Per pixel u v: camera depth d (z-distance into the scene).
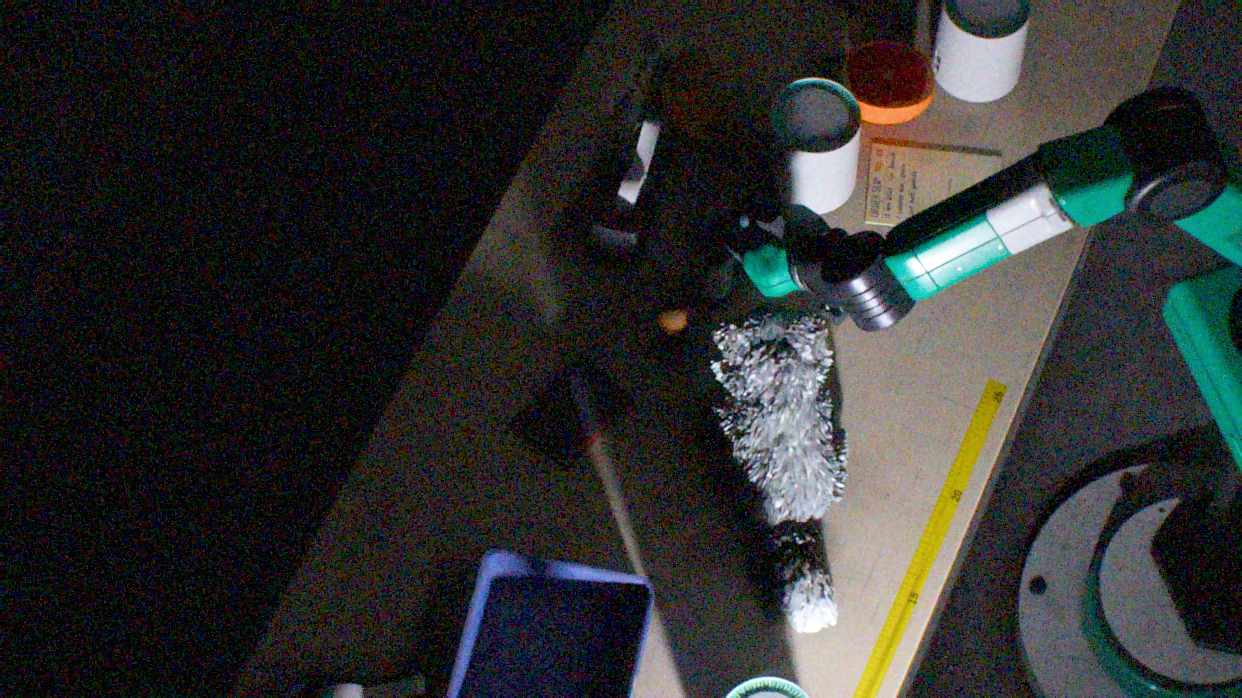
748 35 2.820
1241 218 2.273
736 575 2.498
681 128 2.727
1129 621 3.276
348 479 2.556
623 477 2.553
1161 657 3.250
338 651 2.463
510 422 2.585
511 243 2.690
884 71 2.728
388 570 2.505
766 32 2.822
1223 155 2.236
